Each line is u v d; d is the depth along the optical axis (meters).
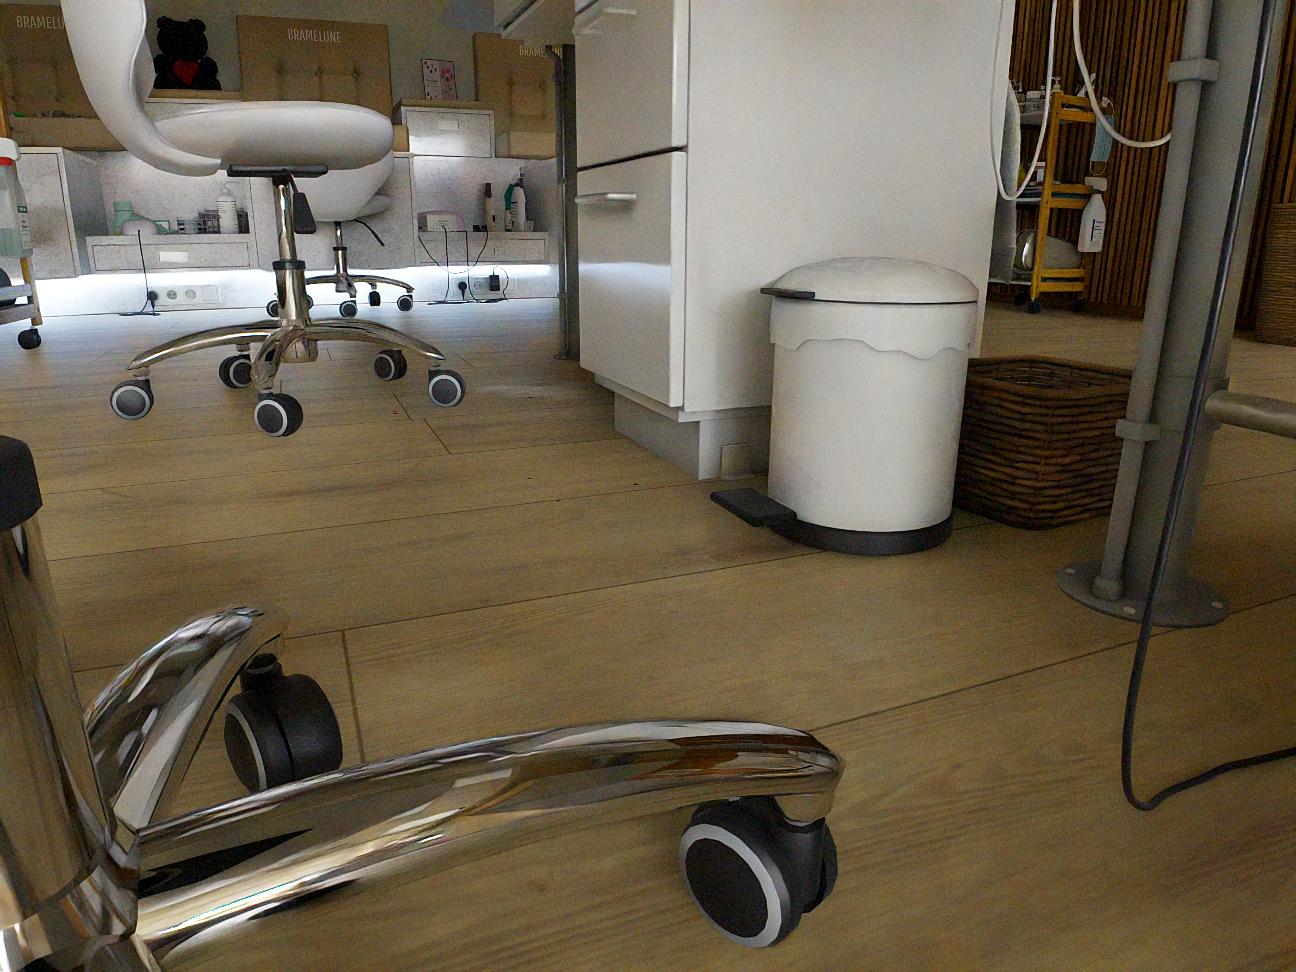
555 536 0.822
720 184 0.898
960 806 0.432
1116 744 0.484
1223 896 0.367
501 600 0.678
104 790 0.223
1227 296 0.592
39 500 0.170
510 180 4.107
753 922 0.328
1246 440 1.237
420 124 4.062
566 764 0.249
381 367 1.662
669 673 0.567
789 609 0.665
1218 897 0.366
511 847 0.236
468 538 0.815
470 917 0.360
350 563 0.751
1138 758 0.470
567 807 0.242
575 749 0.256
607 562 0.758
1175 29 2.954
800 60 0.895
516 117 4.539
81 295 3.146
